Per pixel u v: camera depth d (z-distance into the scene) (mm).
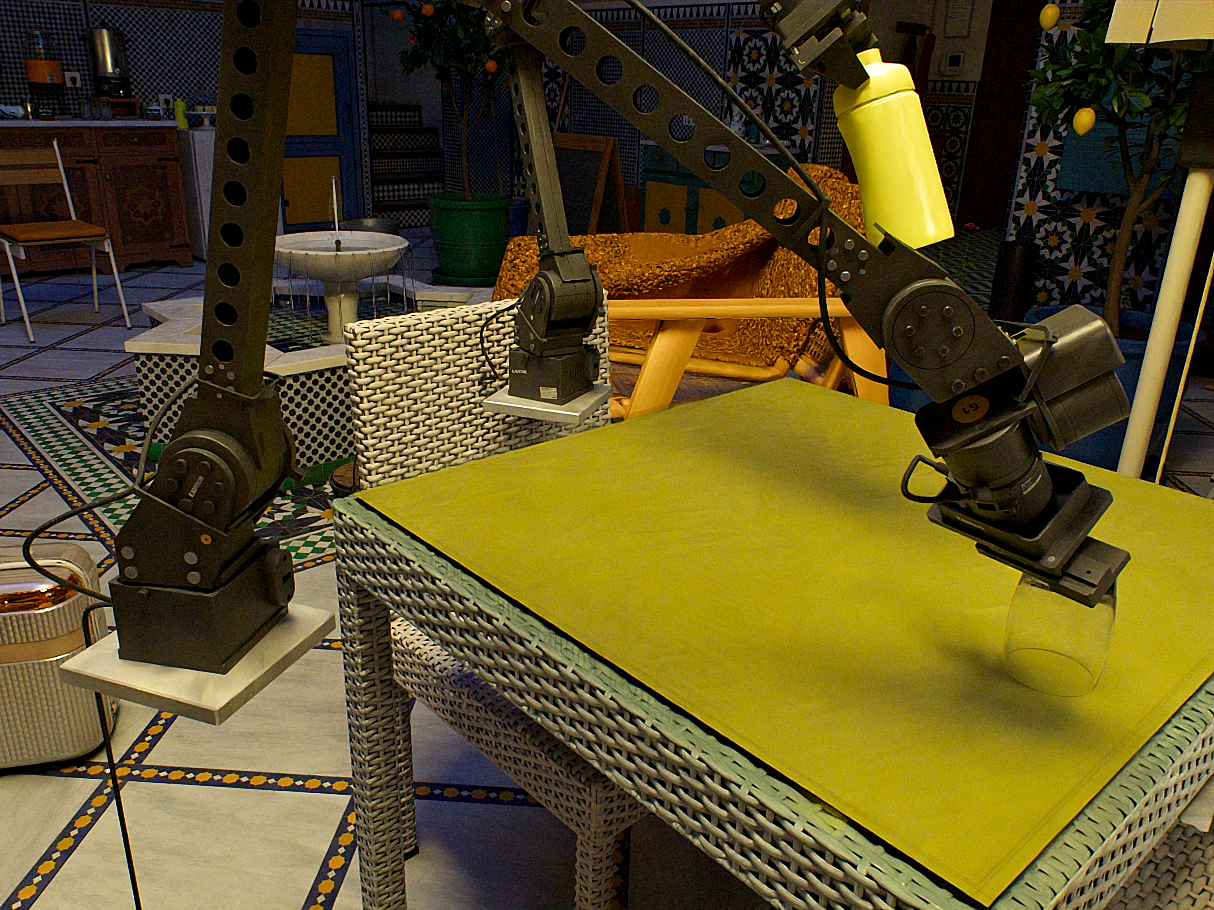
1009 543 656
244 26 580
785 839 641
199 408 675
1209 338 4266
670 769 716
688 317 2087
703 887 1535
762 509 1069
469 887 1520
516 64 1284
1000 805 634
